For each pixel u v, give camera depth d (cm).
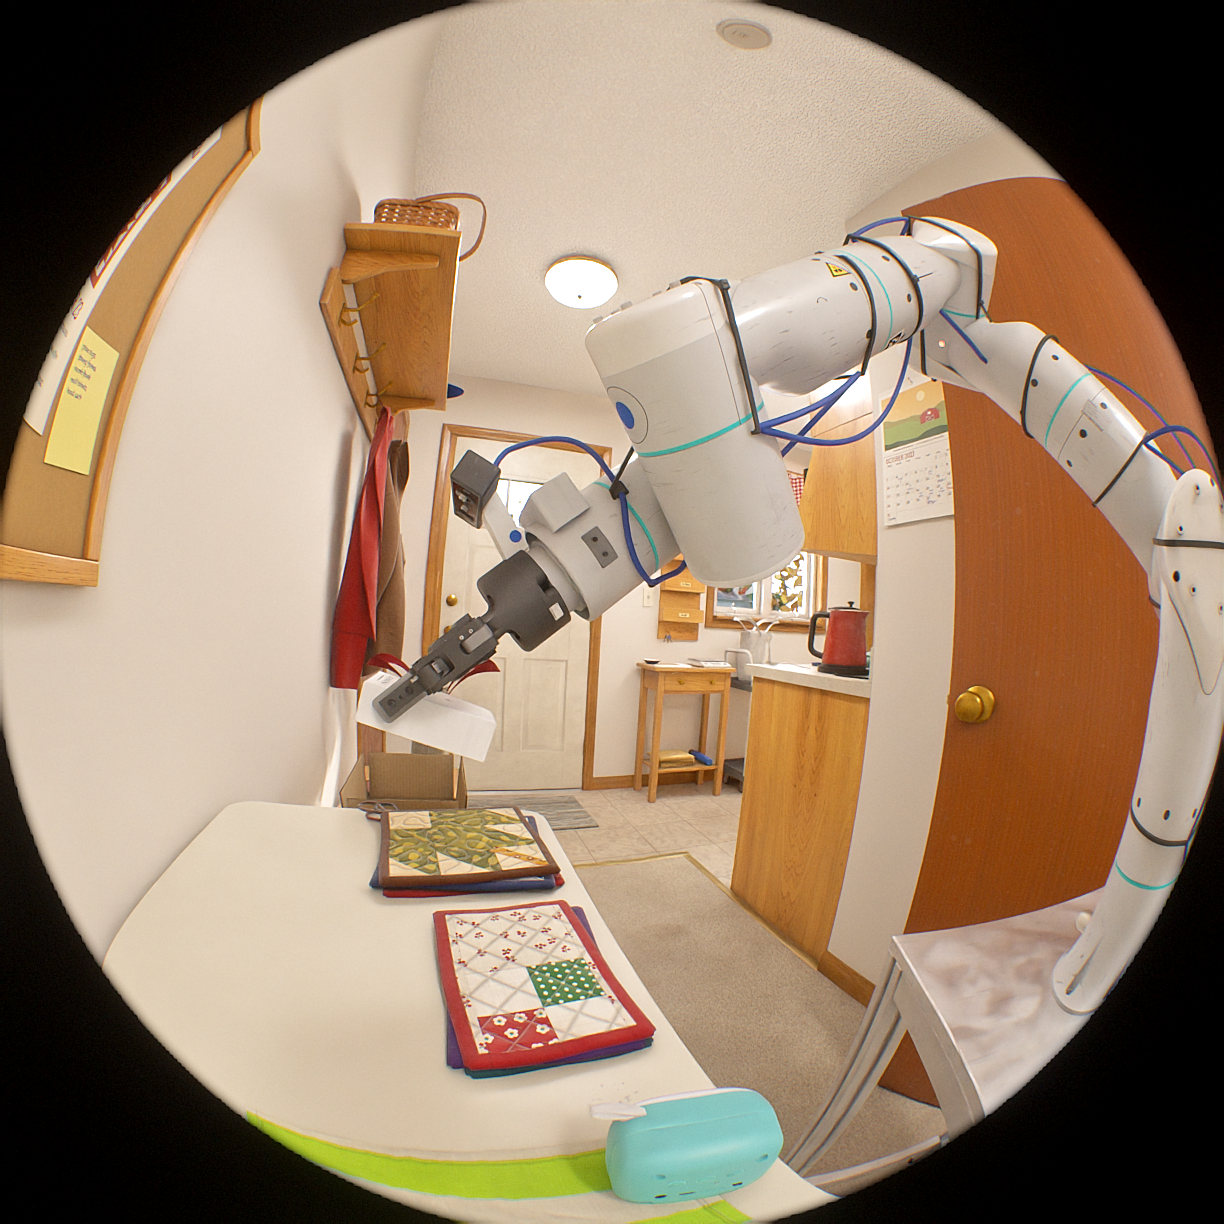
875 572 367.5
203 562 47.5
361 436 136.5
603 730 293.5
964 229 32.3
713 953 133.0
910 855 100.5
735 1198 10.4
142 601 33.9
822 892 129.2
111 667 28.3
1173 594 18.1
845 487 135.9
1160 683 20.2
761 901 155.9
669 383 27.6
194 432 40.2
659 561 41.4
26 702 13.9
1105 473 27.4
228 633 56.5
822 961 118.9
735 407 28.7
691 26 52.1
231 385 46.8
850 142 86.3
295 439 76.8
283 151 32.3
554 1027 25.0
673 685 276.7
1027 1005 20.5
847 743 129.5
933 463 102.8
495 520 38.9
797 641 344.1
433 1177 10.8
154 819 33.1
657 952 133.8
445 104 81.6
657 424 29.6
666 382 27.6
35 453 12.4
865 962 105.0
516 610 36.9
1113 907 18.3
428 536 258.1
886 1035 33.8
